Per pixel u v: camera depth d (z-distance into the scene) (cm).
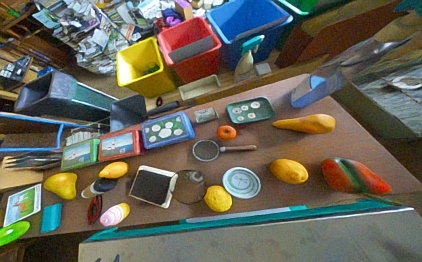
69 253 113.1
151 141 34.0
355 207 25.9
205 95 57.7
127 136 37.0
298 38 44.5
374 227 22.7
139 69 82.4
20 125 145.5
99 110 98.0
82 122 173.0
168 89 71.0
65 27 155.8
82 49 171.0
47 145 107.4
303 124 25.5
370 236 22.4
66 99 74.1
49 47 209.8
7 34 203.0
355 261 21.9
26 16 166.8
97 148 40.5
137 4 149.4
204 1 144.1
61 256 114.2
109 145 37.7
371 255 21.7
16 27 189.9
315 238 24.2
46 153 42.8
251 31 43.8
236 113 34.6
